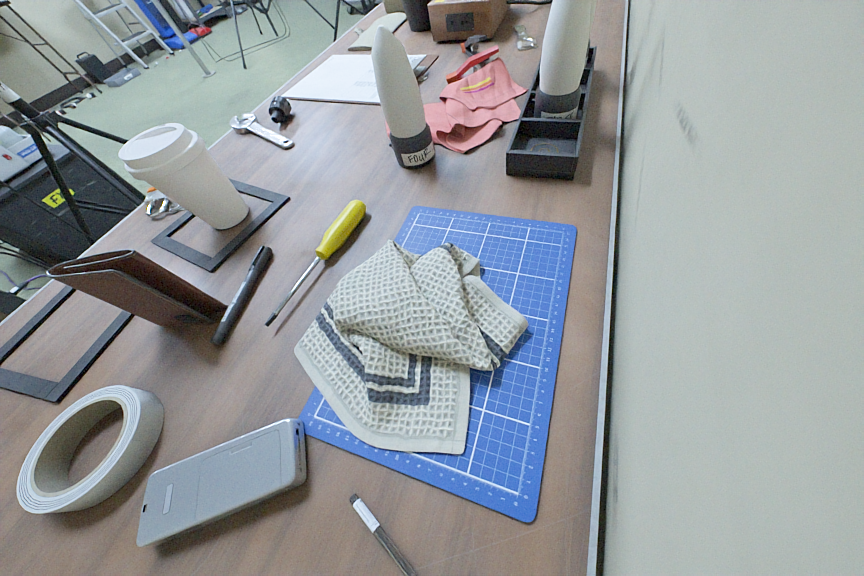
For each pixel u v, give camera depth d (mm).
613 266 353
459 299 274
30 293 1604
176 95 2943
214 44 3746
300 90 685
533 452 236
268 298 364
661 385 173
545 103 421
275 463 242
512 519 217
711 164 165
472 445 245
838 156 89
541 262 334
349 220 393
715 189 156
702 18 223
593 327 288
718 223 147
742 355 113
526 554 206
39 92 3187
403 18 860
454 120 476
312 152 537
